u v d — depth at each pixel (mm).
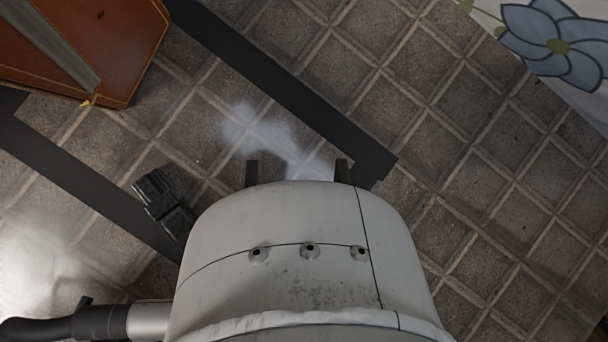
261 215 108
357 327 71
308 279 91
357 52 359
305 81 353
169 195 316
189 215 323
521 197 391
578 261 404
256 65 346
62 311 335
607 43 296
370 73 362
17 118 321
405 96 368
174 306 102
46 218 329
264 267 95
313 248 97
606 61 312
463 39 373
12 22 155
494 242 389
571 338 408
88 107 329
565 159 396
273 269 94
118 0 228
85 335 104
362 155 365
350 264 96
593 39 301
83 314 105
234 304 88
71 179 330
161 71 335
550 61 355
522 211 392
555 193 396
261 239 101
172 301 108
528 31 340
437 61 370
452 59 372
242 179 350
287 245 99
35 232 328
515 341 399
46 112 324
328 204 111
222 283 94
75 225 332
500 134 384
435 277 382
